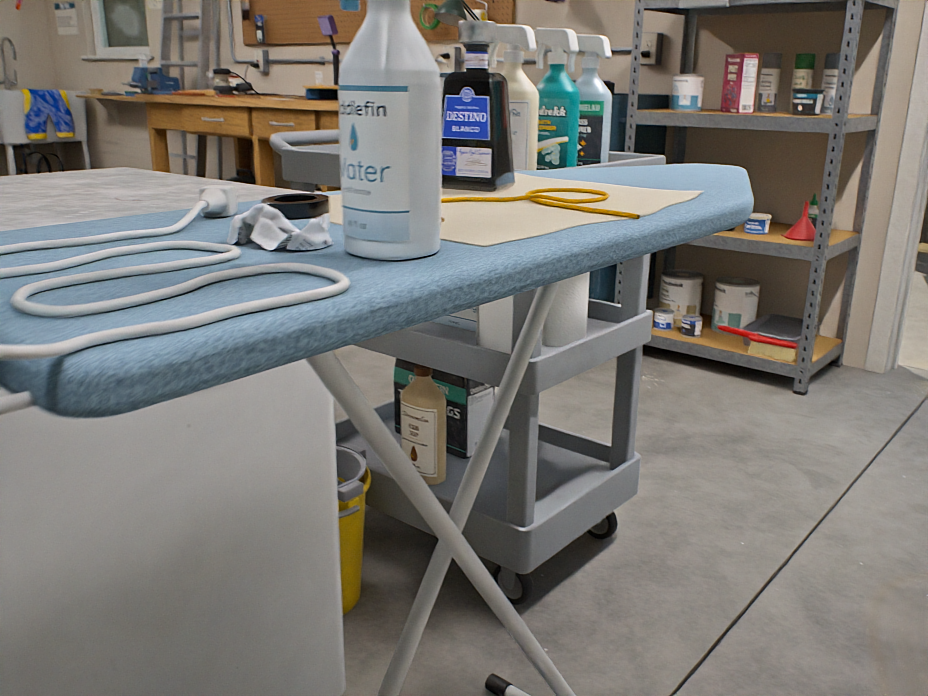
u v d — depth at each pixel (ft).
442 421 5.798
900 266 9.614
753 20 10.053
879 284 9.801
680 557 6.096
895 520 6.653
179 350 1.315
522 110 4.668
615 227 2.390
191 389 1.344
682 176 3.694
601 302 6.033
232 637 3.794
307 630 4.169
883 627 5.341
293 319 1.482
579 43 5.286
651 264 11.477
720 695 4.730
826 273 10.197
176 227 2.208
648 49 10.794
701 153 10.840
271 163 13.447
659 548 6.210
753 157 10.430
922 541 6.352
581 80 5.310
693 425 8.439
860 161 9.667
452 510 3.235
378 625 5.296
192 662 3.644
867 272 9.897
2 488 2.849
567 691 3.801
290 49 15.269
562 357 4.962
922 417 8.718
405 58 1.790
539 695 4.712
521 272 1.981
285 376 3.720
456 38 12.771
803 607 5.534
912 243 9.690
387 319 1.656
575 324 5.414
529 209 2.689
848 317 10.076
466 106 3.015
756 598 5.691
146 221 2.388
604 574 5.874
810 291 8.968
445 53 12.756
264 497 3.770
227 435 3.539
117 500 3.198
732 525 6.546
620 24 11.132
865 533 6.455
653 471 7.433
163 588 3.446
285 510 3.887
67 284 1.643
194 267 1.825
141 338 1.330
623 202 2.869
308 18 14.678
